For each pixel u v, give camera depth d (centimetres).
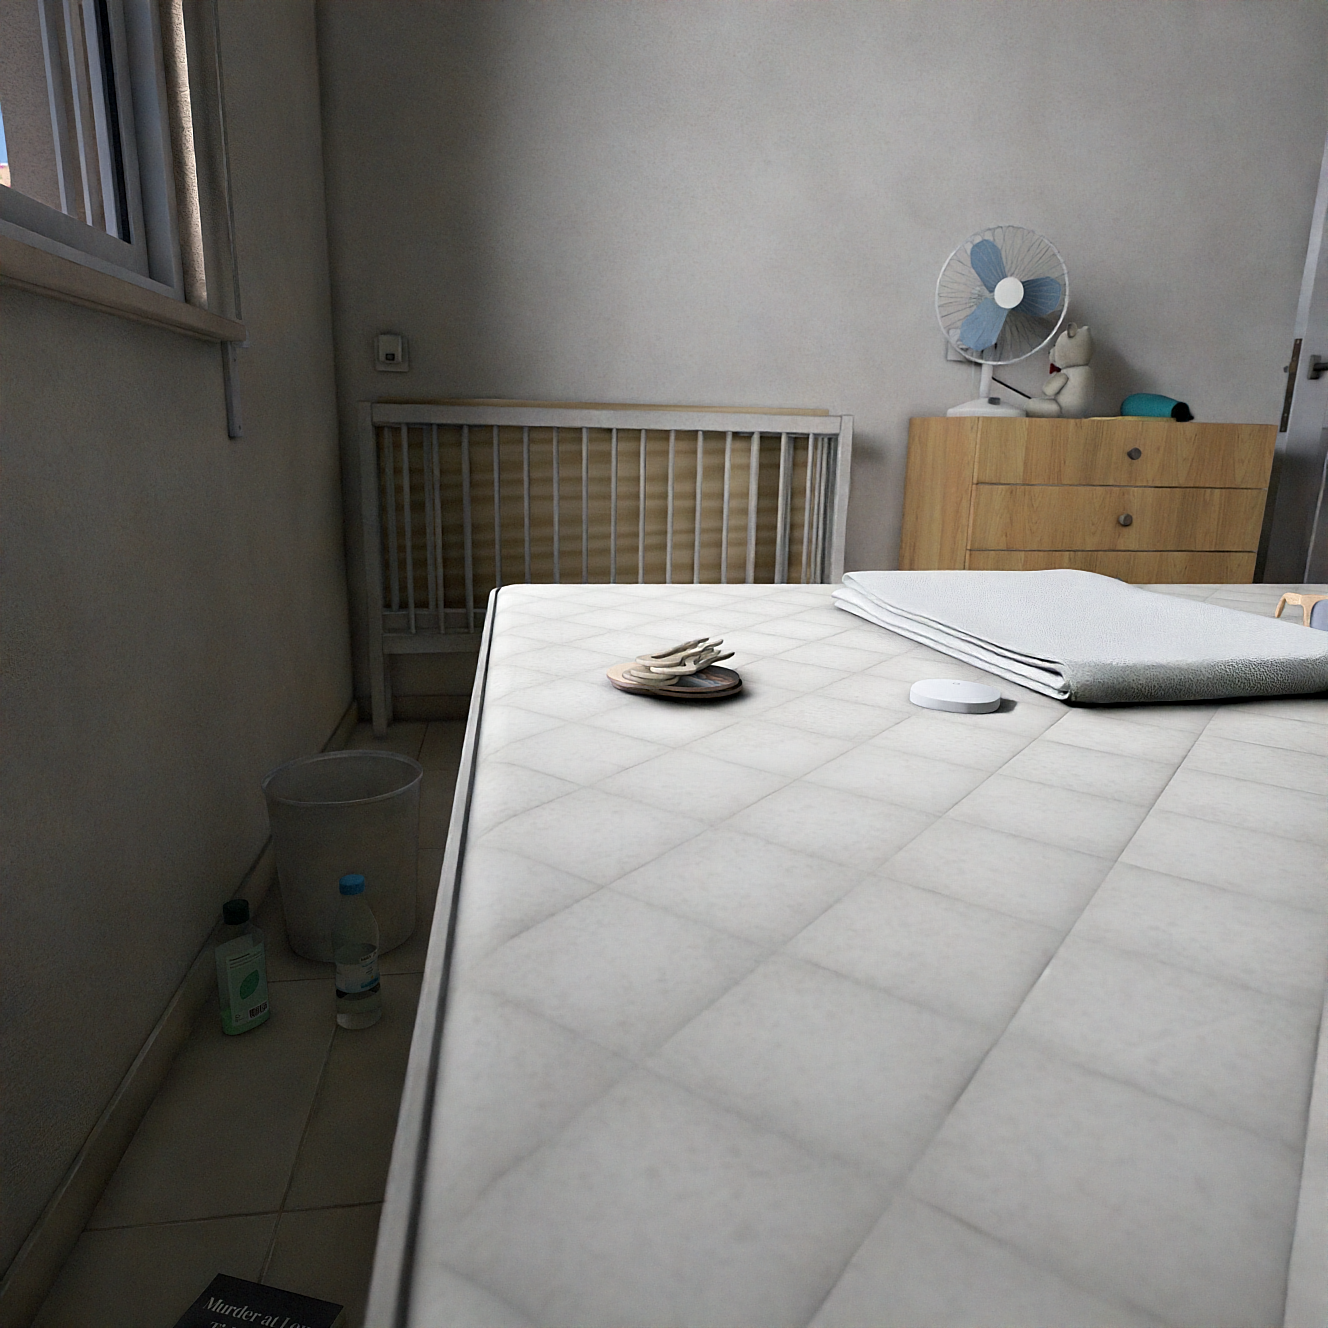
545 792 56.5
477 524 254.2
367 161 235.6
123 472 112.7
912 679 84.9
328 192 235.9
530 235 245.3
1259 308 280.4
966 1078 32.2
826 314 261.5
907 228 259.5
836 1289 24.1
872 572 116.4
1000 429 231.0
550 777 58.9
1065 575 121.2
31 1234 89.0
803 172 252.0
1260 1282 24.6
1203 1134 29.8
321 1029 131.5
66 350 98.8
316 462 220.2
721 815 53.7
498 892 44.4
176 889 128.0
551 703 74.7
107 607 107.8
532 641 96.2
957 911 43.5
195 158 139.6
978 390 273.1
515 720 70.2
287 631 190.7
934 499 256.2
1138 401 261.2
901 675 86.2
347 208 237.4
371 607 244.7
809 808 55.1
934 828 52.7
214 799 144.2
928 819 53.9
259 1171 106.4
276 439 184.1
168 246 137.9
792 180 252.0
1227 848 51.0
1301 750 67.8
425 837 193.5
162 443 125.1
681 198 248.8
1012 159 259.5
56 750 95.6
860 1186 27.4
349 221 238.1
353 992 130.1
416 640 248.4
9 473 87.5
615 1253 25.0
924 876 46.9
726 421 247.6
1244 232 274.4
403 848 149.3
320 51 228.6
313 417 217.6
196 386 138.7
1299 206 275.1
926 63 250.4
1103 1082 32.1
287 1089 119.5
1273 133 268.9
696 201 249.6
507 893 44.1
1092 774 61.8
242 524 160.7
